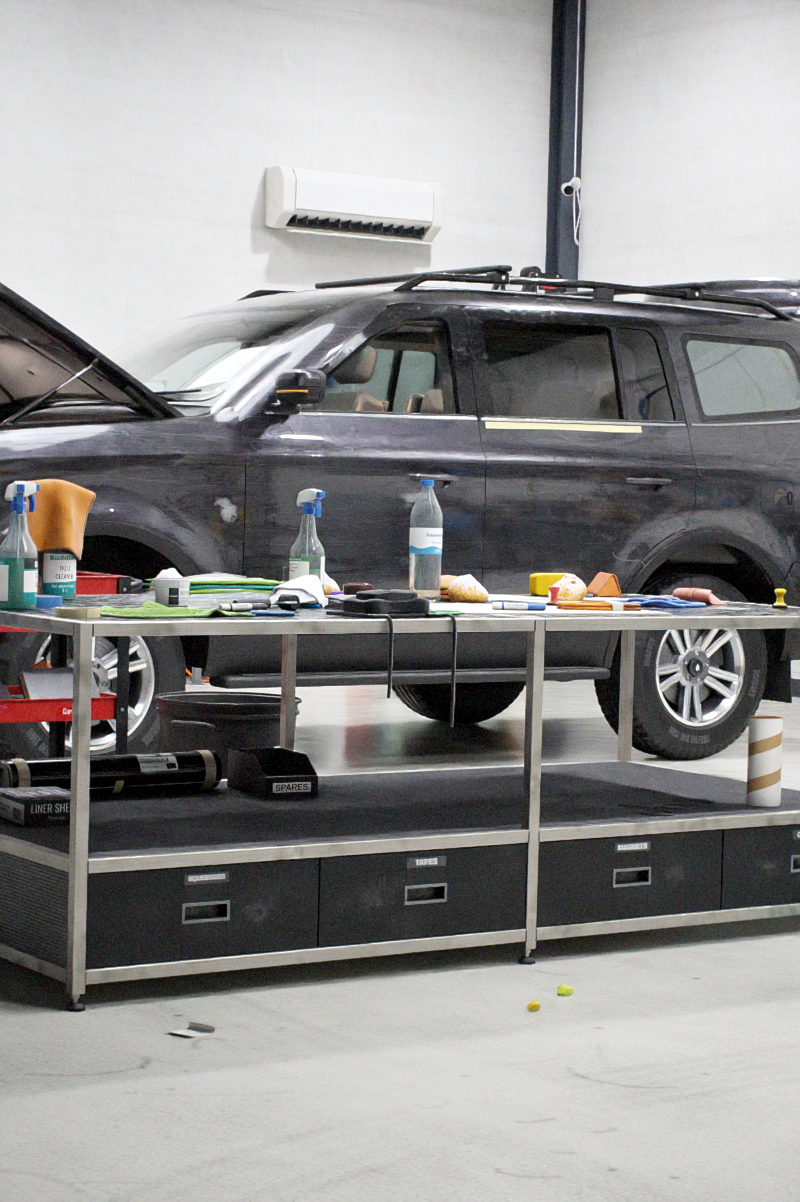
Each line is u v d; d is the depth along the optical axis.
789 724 12.431
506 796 6.558
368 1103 4.556
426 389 15.399
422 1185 4.030
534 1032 5.191
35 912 5.434
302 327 9.703
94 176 14.076
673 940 6.307
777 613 6.486
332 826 5.890
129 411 9.604
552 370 15.908
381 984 5.649
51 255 13.954
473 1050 5.009
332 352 9.600
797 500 10.819
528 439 10.040
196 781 6.487
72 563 6.230
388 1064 4.868
